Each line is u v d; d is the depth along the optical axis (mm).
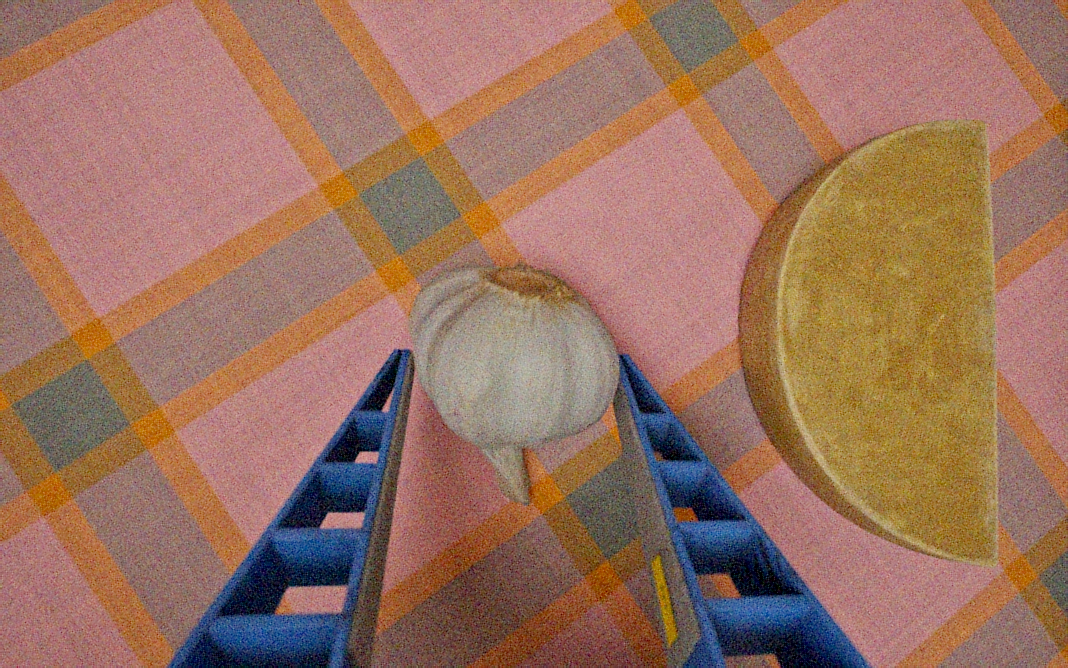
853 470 154
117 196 168
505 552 170
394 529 167
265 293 170
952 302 161
